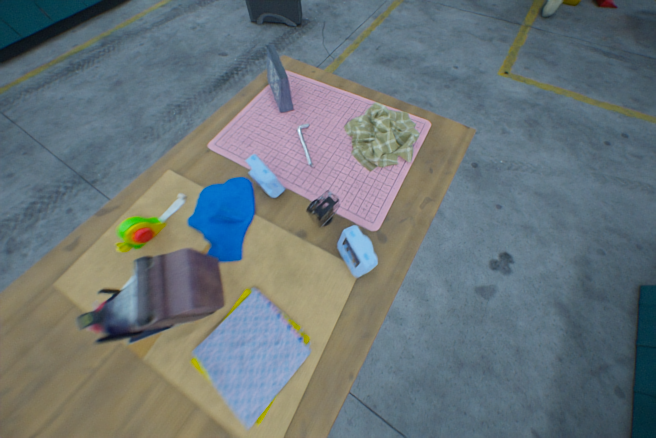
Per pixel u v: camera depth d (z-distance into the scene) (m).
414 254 0.486
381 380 1.018
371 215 0.526
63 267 0.493
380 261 0.481
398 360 1.049
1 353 0.424
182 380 0.395
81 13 2.448
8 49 2.180
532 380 1.004
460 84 1.879
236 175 0.589
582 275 1.192
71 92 1.964
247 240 0.505
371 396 0.993
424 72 1.960
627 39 2.093
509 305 1.138
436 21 2.312
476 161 1.532
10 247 1.345
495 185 1.446
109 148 1.669
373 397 0.992
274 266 0.478
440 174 0.574
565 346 1.056
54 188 1.524
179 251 0.350
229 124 0.667
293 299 0.448
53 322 0.445
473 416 0.955
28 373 0.409
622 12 2.296
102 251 0.502
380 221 0.518
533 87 1.840
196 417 0.375
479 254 1.255
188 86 1.959
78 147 1.681
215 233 0.493
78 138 1.721
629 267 1.204
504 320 1.110
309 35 2.259
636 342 1.049
